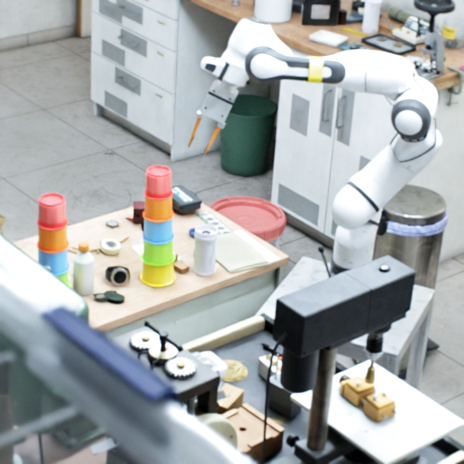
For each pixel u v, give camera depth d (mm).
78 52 7453
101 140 6373
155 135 6222
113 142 6360
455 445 2598
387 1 5670
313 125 5311
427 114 3268
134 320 3530
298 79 3301
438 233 4431
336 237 3591
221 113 3467
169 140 6142
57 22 7580
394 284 2323
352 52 3328
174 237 3915
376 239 4459
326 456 2414
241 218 5197
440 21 5462
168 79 6020
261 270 3798
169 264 3633
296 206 5531
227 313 3802
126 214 4030
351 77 3304
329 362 2323
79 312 1969
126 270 3677
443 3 4825
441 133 5119
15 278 2037
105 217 4003
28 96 6817
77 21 7649
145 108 6229
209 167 6173
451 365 4771
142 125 6287
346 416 2462
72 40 7626
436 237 4431
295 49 5276
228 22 6078
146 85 6172
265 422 2282
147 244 3599
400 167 3399
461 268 5437
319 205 5412
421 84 3323
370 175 3444
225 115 3467
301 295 2249
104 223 3967
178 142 6174
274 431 2572
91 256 3551
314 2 5383
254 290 3842
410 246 4405
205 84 6139
